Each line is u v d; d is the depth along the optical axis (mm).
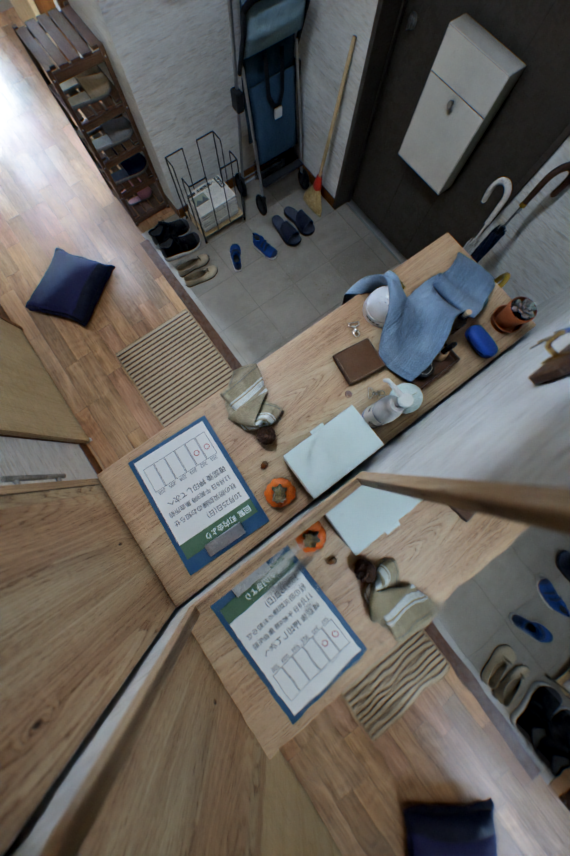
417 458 455
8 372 1334
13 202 1883
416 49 1154
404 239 1744
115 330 1725
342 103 1416
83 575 458
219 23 1236
